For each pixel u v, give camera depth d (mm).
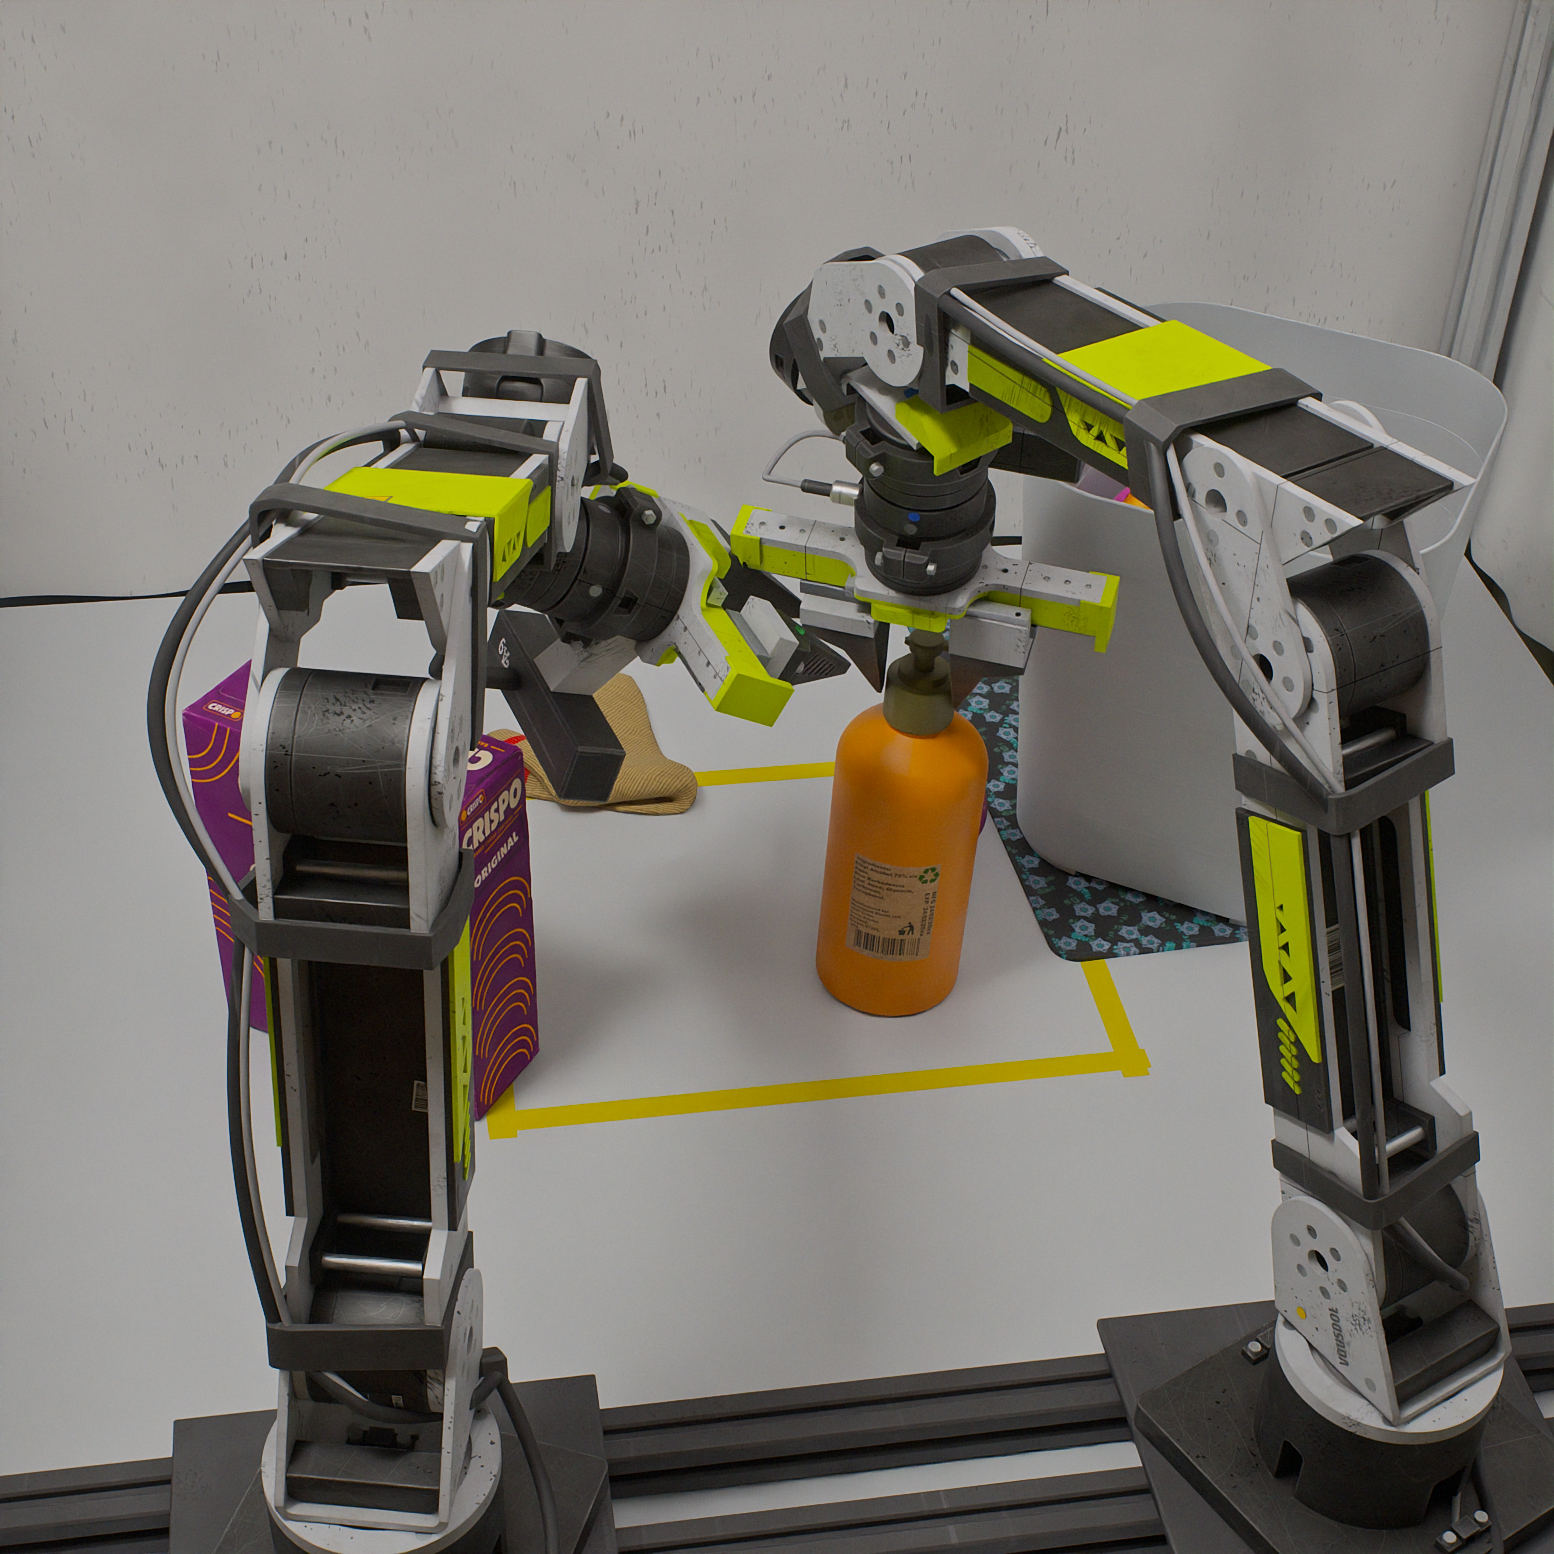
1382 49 1564
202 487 1624
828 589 1209
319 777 814
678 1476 1112
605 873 1453
